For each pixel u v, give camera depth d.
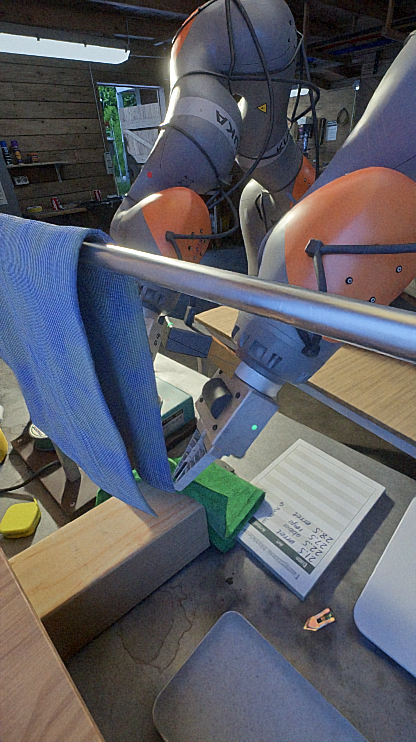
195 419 0.652
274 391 0.354
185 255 0.543
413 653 0.339
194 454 0.388
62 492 0.528
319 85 6.015
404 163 0.328
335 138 6.386
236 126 0.577
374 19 3.281
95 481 0.203
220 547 0.445
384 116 0.311
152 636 0.379
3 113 3.303
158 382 0.671
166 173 0.586
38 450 0.608
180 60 0.598
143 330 0.140
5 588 0.252
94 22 2.774
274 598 0.404
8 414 0.729
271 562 0.427
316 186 0.382
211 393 0.361
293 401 2.096
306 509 0.485
